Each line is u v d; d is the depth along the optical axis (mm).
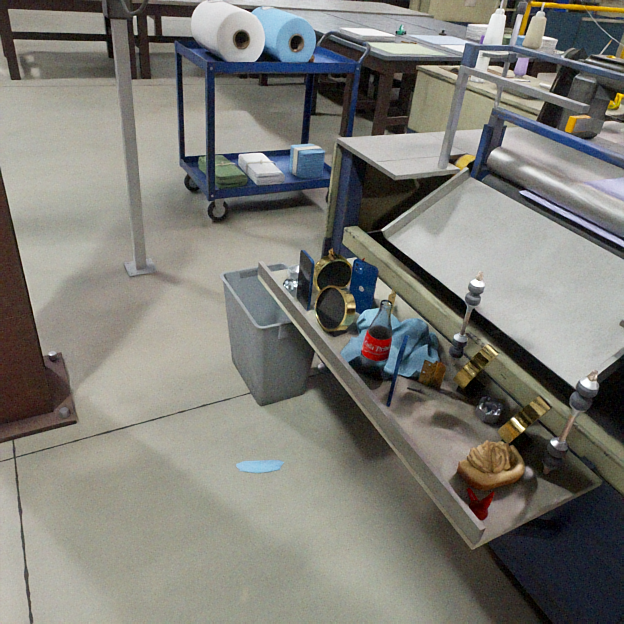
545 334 1154
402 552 1522
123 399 1903
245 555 1470
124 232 2915
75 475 1627
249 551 1480
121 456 1700
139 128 4394
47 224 2905
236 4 5780
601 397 1849
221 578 1411
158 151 3996
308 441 1826
